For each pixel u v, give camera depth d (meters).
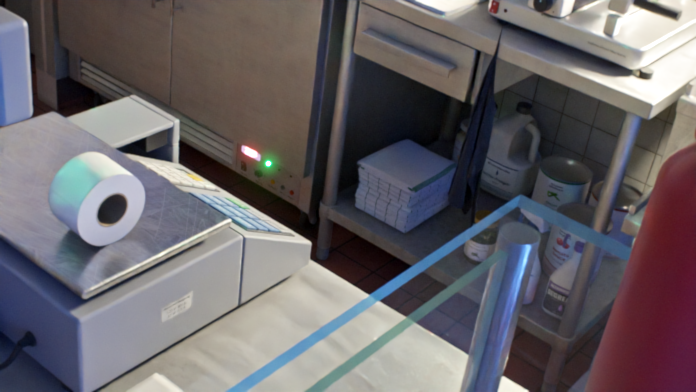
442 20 2.314
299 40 2.640
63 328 1.044
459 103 3.217
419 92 3.144
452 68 2.329
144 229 1.132
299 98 2.719
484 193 3.027
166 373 1.147
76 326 1.024
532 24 2.251
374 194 2.798
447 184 2.855
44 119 1.323
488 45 2.254
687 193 0.345
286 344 1.217
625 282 0.385
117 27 3.149
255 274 1.248
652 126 2.866
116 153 1.270
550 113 3.077
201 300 1.177
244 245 1.201
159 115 1.425
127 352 1.106
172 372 1.149
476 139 2.387
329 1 2.559
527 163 2.958
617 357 0.389
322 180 2.909
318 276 1.347
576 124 3.030
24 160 1.228
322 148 2.832
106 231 1.086
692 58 2.294
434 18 2.326
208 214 1.175
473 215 2.439
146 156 1.489
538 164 3.001
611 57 2.152
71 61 3.463
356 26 2.550
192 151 3.423
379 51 2.484
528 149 3.009
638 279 0.373
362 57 2.791
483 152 2.339
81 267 1.056
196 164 3.351
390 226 2.800
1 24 0.875
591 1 2.329
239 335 1.221
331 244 3.038
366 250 3.034
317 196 2.925
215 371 1.160
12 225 1.106
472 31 2.271
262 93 2.811
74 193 1.049
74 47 3.347
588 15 2.253
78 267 1.056
